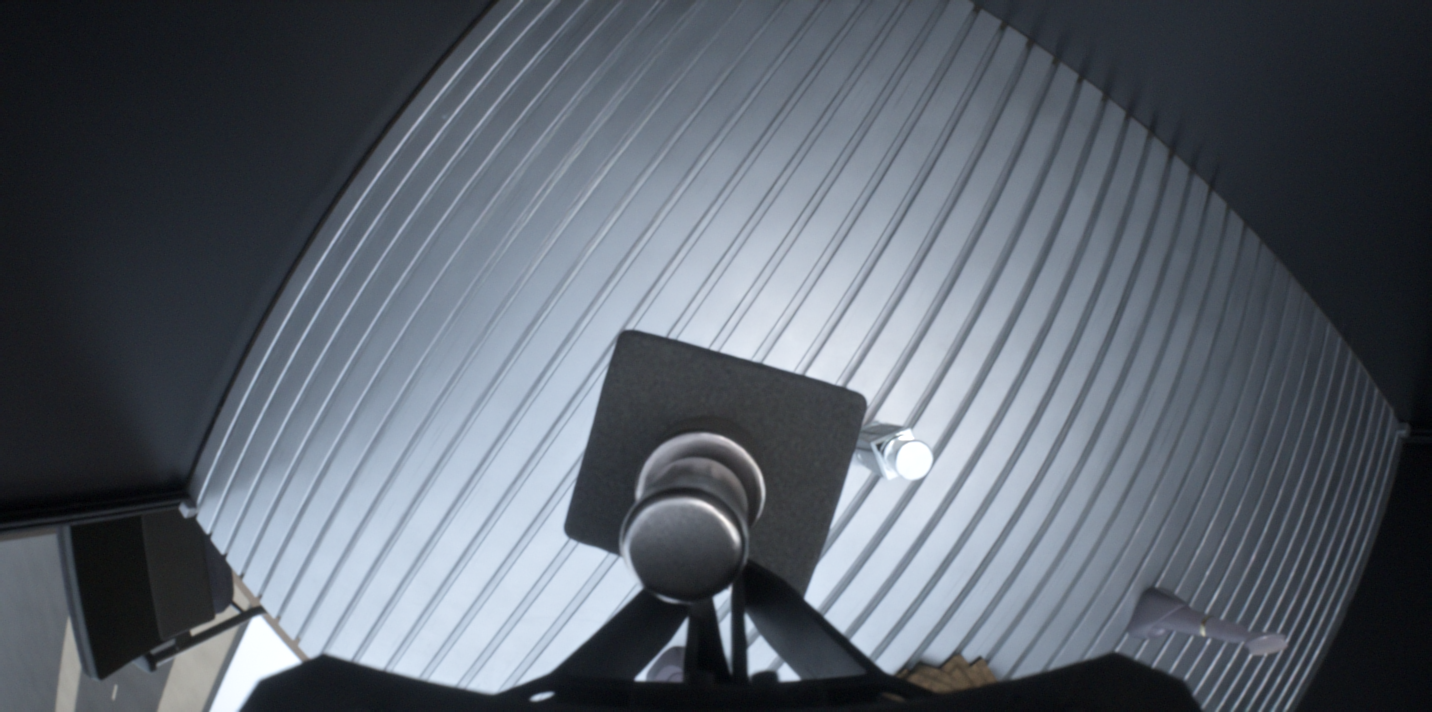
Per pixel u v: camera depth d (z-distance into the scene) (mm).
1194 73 369
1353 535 341
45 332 275
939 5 540
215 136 368
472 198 539
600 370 508
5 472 256
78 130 243
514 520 479
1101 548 412
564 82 552
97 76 237
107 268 319
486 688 450
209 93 339
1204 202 455
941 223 496
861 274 498
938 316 472
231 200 422
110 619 475
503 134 548
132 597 544
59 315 285
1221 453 407
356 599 490
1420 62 145
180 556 688
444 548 480
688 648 74
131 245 335
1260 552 373
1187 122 422
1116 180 473
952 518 439
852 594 437
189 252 402
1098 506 420
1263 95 315
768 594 100
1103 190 481
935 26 523
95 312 322
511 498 495
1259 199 403
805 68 527
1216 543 388
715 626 84
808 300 488
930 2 529
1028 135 492
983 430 450
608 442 146
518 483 497
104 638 447
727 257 514
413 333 521
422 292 527
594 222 520
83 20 205
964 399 468
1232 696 339
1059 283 464
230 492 526
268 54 372
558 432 501
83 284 300
